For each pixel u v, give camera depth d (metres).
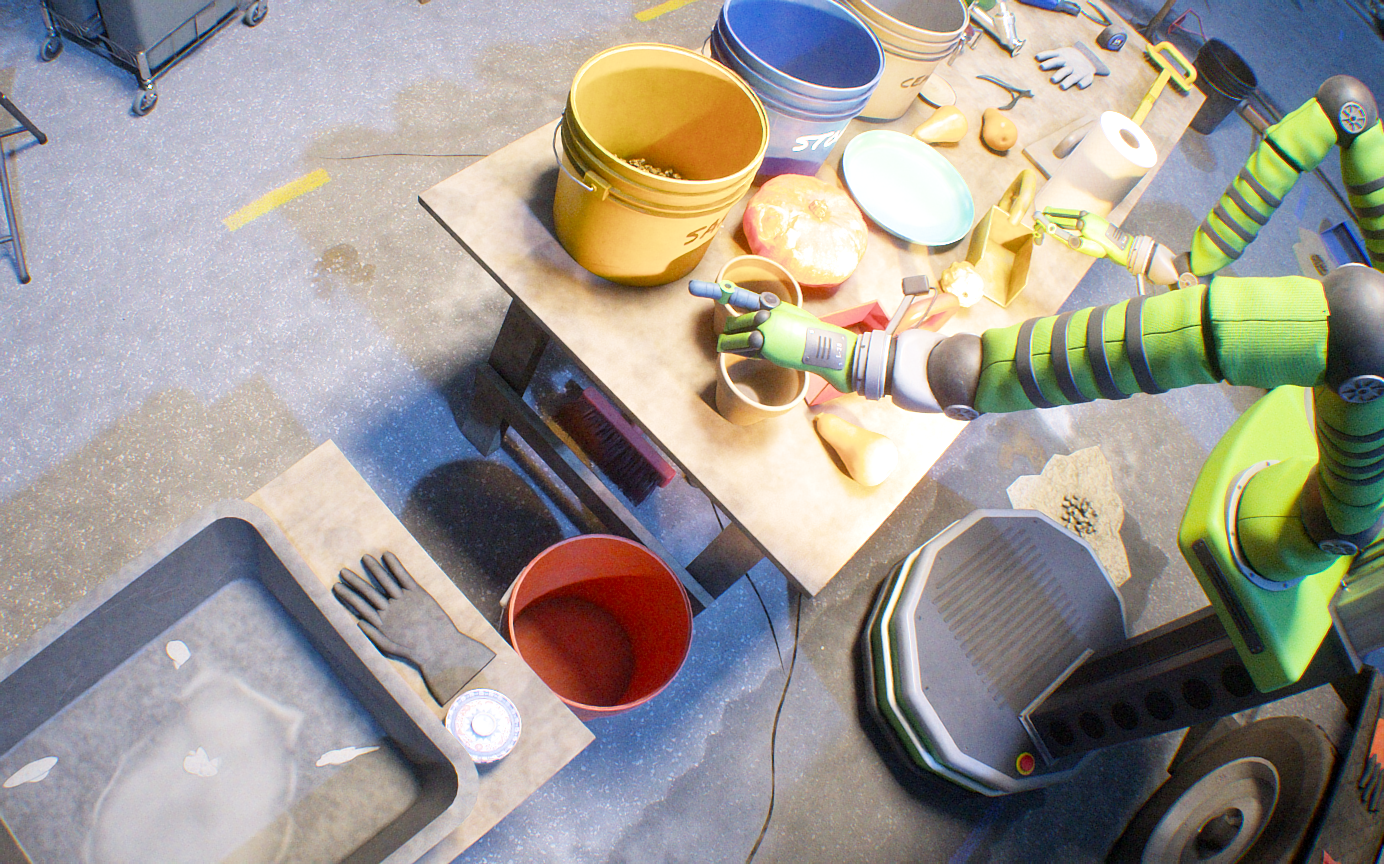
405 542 1.335
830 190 1.230
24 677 0.998
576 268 1.206
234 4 2.260
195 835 1.061
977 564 1.718
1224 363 0.542
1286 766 1.340
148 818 1.056
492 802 1.178
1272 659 0.856
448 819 1.019
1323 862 1.021
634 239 1.112
